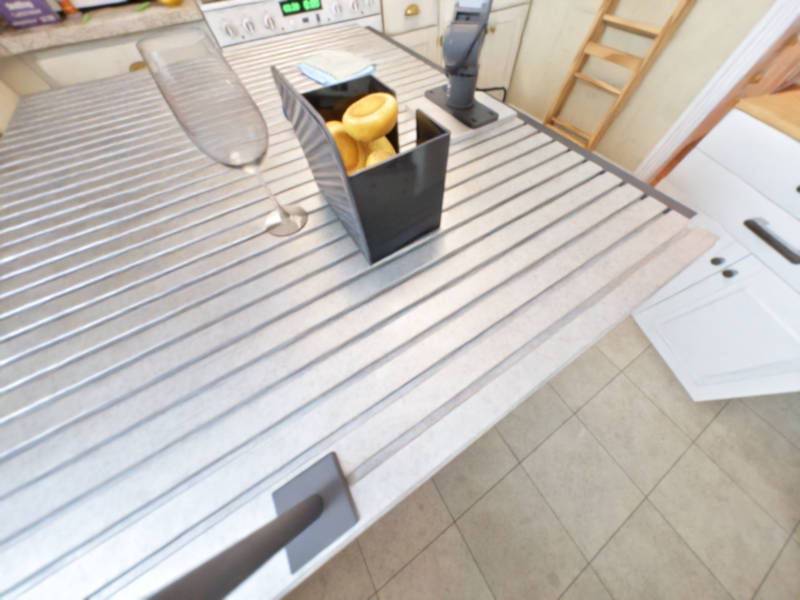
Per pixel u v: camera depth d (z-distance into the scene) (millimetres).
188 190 463
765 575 772
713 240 375
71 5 880
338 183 273
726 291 863
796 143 665
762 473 899
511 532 834
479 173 473
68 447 255
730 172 796
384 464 242
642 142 1503
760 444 943
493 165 481
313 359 297
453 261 365
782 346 757
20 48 816
